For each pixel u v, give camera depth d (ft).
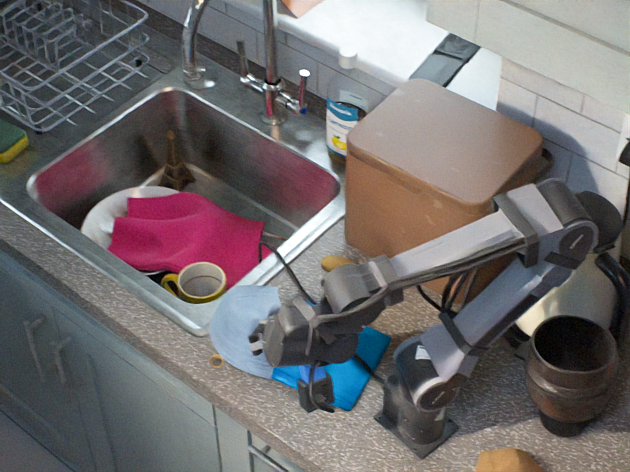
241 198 7.061
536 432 5.167
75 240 6.038
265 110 6.634
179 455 6.593
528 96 5.739
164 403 6.215
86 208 6.851
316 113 6.757
